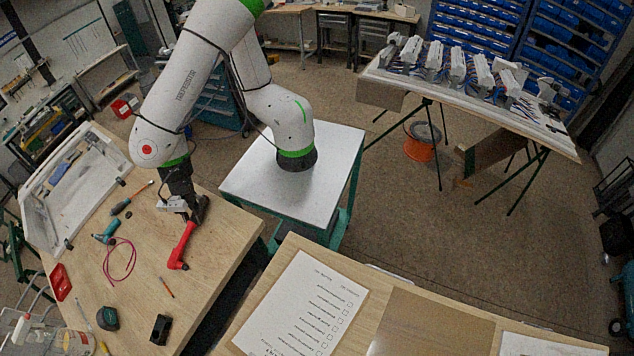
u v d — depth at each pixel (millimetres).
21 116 1963
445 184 1744
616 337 608
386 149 2022
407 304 482
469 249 1384
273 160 814
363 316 477
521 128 956
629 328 539
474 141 2054
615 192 1222
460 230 1481
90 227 675
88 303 492
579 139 1989
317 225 647
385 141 2088
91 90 3123
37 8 1470
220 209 706
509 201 1585
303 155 731
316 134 888
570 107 1645
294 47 3270
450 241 1439
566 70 1434
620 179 1201
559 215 1429
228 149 2143
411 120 2279
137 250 618
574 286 1029
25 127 1286
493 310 1100
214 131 2345
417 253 1413
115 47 3022
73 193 768
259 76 641
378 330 452
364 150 1837
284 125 621
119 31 5066
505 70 1021
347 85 2773
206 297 534
